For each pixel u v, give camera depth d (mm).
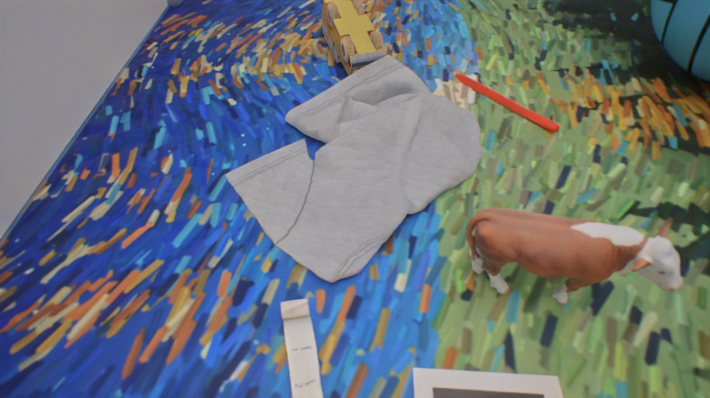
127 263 354
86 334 314
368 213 351
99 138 465
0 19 367
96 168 433
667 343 293
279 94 507
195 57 571
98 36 506
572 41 565
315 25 618
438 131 420
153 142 457
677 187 388
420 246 355
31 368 298
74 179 423
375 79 491
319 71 537
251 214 385
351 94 448
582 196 385
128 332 314
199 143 453
